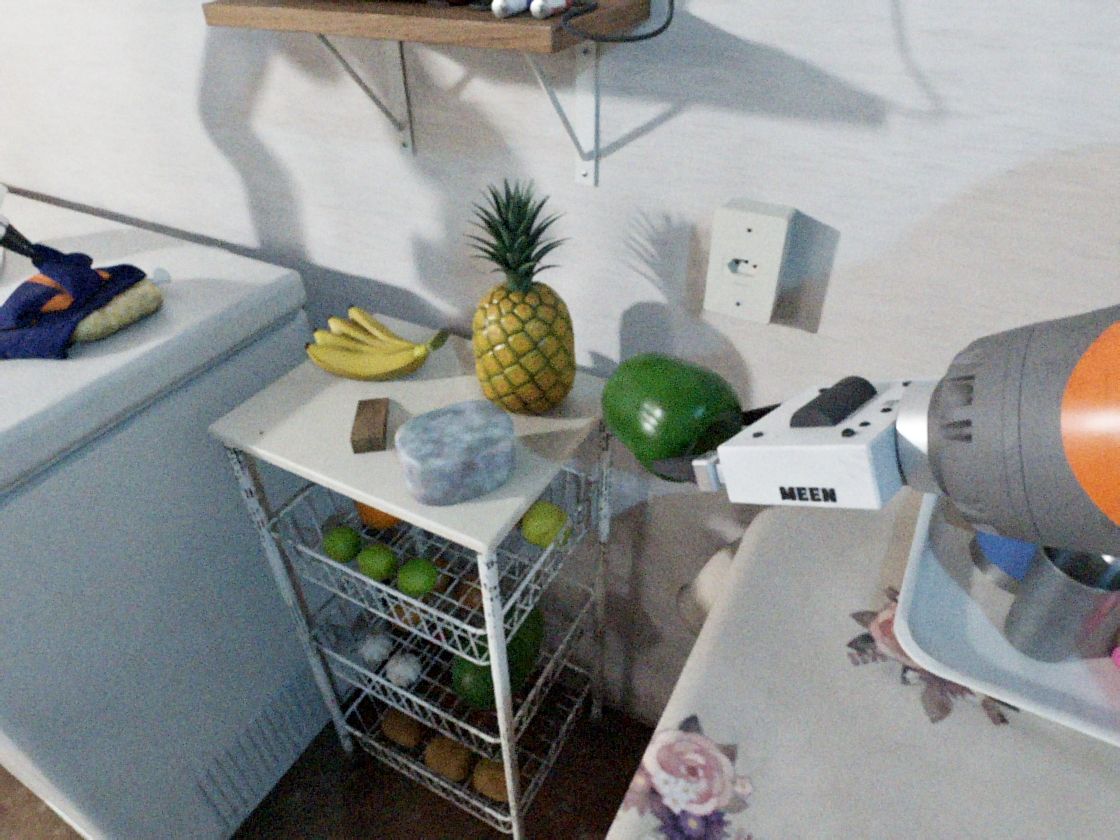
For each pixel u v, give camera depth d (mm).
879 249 707
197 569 972
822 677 611
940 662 616
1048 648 599
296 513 1119
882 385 418
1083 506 277
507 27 557
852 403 387
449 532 704
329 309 1181
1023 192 619
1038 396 285
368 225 1031
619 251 853
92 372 789
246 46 955
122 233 1100
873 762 551
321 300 1179
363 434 789
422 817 1285
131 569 877
